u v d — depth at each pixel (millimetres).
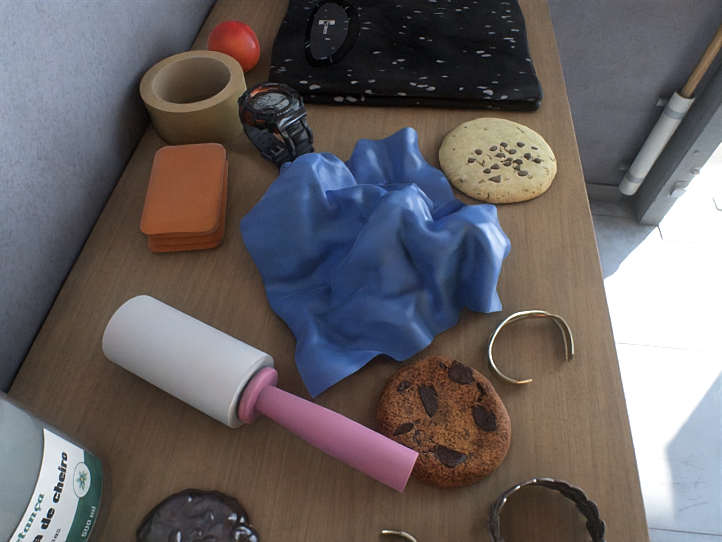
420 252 338
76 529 264
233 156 476
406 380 330
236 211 436
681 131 1312
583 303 379
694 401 1203
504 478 308
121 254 412
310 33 559
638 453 1137
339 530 293
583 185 448
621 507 297
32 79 348
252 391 298
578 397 337
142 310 325
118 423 332
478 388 329
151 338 312
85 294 390
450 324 362
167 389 313
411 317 344
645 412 1191
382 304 343
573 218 426
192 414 335
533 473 310
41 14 349
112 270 403
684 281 1401
